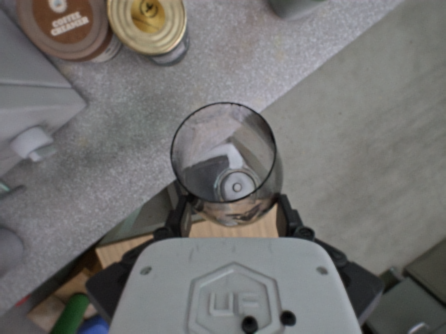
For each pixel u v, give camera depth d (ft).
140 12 0.856
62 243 1.452
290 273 0.372
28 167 1.323
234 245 0.425
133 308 0.327
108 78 1.261
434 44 4.466
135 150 1.368
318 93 4.437
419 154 4.997
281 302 0.328
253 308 0.323
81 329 3.218
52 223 1.415
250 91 1.363
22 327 3.242
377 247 5.456
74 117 1.288
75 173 1.360
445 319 4.266
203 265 0.385
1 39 0.932
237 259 0.395
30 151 0.950
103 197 1.413
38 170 1.333
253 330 0.291
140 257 0.413
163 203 4.606
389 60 4.441
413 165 5.044
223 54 1.299
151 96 1.308
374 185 5.053
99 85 1.265
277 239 0.439
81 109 1.222
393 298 5.011
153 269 0.383
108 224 1.457
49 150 1.031
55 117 1.056
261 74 1.347
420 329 4.370
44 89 0.968
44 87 0.981
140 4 0.850
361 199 5.099
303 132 4.587
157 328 0.300
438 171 5.152
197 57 1.287
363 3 1.318
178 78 1.302
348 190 5.009
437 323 4.290
